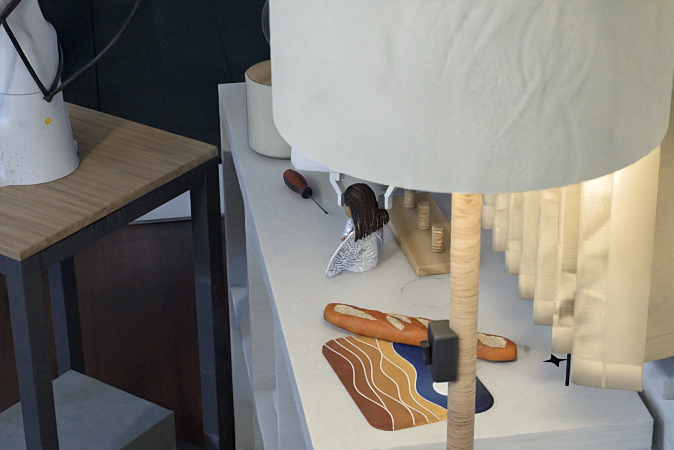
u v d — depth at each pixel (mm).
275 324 2099
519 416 1838
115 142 2590
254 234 2297
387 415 1838
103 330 3524
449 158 1201
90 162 2522
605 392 1880
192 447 2860
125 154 2548
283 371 2160
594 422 1825
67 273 2887
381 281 2126
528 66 1168
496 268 2154
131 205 2434
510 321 2029
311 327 2021
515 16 1149
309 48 1228
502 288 2105
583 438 1824
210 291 2659
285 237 2242
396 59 1178
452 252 1414
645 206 1494
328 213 2307
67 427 2741
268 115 2437
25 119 2419
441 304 2069
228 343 3469
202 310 2689
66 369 2972
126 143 2586
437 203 2332
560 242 1588
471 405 1481
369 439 1800
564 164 1213
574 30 1166
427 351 1452
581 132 1207
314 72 1232
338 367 1931
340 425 1826
